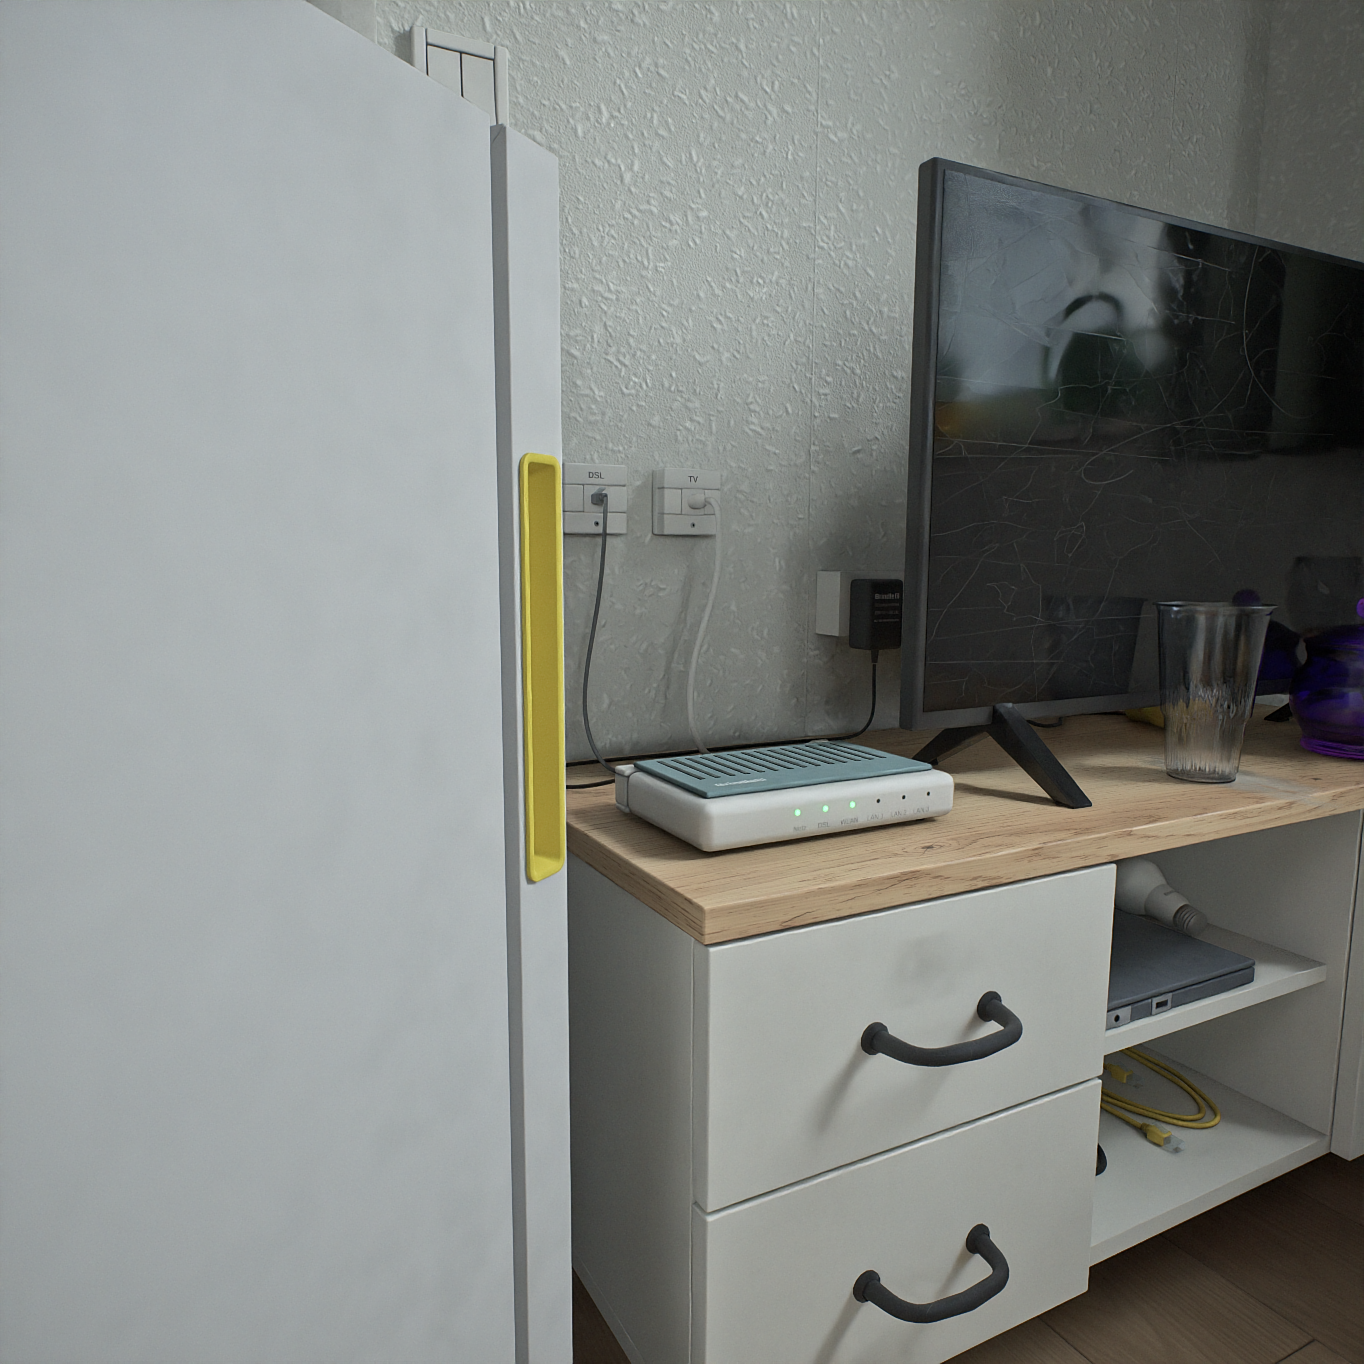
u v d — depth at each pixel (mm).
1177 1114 956
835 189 1018
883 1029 616
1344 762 938
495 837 459
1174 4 1210
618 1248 695
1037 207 781
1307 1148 916
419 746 409
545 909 499
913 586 779
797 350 1021
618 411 937
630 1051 656
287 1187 364
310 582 354
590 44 882
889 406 1084
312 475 351
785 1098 592
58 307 271
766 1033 579
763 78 965
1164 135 1230
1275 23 1291
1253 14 1278
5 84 256
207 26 304
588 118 889
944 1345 686
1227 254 892
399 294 382
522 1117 495
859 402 1065
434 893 424
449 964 436
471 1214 462
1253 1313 897
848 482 1071
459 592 425
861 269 1045
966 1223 681
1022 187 772
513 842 477
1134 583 889
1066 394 821
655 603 981
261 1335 358
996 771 893
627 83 902
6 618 265
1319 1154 927
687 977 577
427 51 811
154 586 302
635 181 917
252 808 339
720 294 972
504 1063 477
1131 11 1179
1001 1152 689
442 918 430
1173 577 913
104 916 295
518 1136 498
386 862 397
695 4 923
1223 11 1252
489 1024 464
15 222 260
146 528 298
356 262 363
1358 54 1208
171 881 313
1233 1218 1025
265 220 327
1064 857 680
